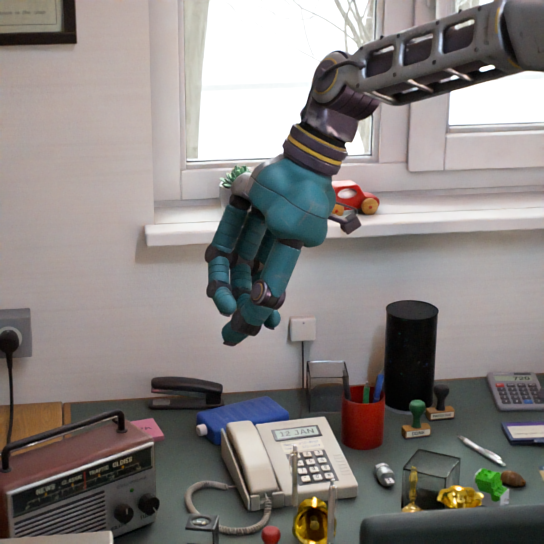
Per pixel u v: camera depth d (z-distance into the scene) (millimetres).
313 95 1707
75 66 2381
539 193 2700
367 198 2553
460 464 2361
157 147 2564
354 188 2540
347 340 2653
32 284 2512
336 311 2627
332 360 2663
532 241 2638
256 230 1798
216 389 2556
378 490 2272
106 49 2379
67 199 2465
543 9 1413
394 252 2601
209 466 2351
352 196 2547
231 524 2166
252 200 1721
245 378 2648
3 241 2474
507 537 1939
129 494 2099
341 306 2625
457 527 1923
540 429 2459
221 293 1749
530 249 2643
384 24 2549
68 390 2599
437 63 1536
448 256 2622
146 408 2570
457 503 2123
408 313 2581
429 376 2537
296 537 2097
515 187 2710
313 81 1684
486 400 2608
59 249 2496
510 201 2647
